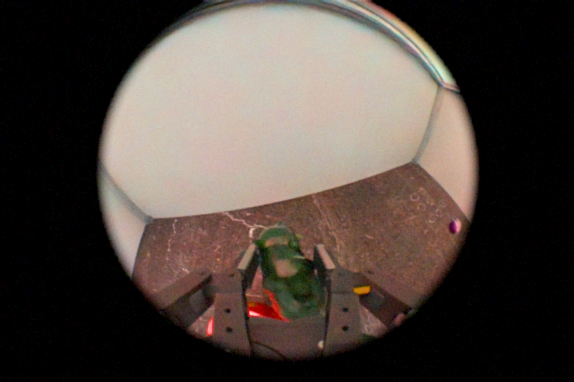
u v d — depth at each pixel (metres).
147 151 0.186
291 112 0.249
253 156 0.301
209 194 0.348
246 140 0.268
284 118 0.255
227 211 0.422
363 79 0.212
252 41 0.128
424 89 0.221
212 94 0.179
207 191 0.338
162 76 0.104
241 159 0.298
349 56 0.170
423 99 0.257
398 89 0.231
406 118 0.319
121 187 0.186
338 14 0.089
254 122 0.245
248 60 0.155
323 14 0.093
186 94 0.157
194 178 0.294
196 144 0.235
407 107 0.283
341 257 0.267
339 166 0.403
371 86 0.226
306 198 0.452
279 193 0.421
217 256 0.281
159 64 0.081
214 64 0.140
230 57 0.140
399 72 0.188
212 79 0.159
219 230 0.357
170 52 0.078
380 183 0.466
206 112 0.199
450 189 0.278
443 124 0.271
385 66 0.181
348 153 0.372
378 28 0.093
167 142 0.201
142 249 0.207
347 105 0.259
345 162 0.397
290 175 0.376
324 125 0.288
